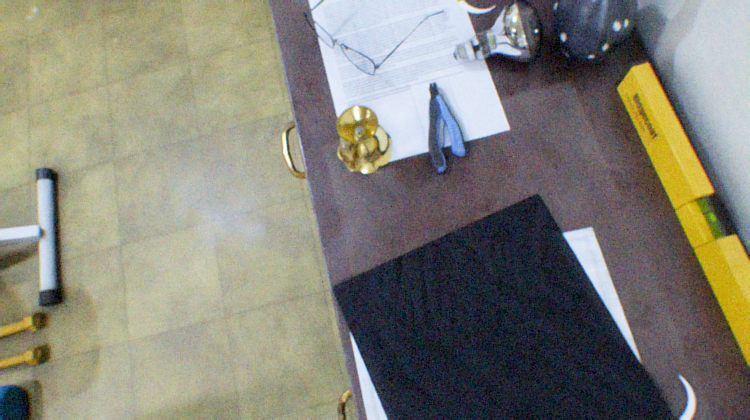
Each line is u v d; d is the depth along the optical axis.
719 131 0.541
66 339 1.441
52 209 1.541
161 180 1.555
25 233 1.460
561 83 0.624
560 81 0.625
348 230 0.601
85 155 1.615
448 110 0.615
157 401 1.359
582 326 0.536
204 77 1.648
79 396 1.388
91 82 1.697
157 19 1.742
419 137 0.625
